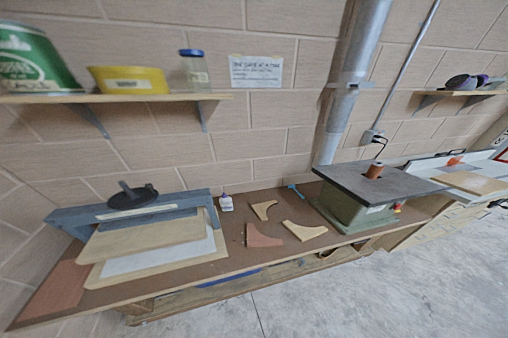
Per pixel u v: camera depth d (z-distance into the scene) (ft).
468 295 3.780
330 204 2.923
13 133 1.984
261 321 3.370
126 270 2.009
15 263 2.045
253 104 2.510
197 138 2.635
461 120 4.147
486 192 2.700
